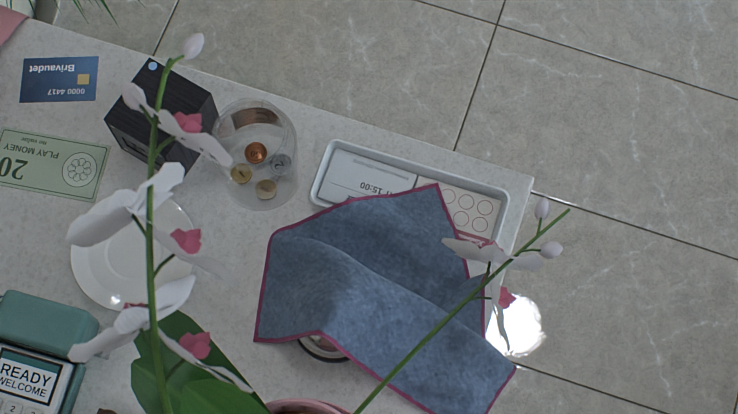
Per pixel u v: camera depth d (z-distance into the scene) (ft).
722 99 6.463
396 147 3.692
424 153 3.684
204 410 2.618
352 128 3.716
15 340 3.327
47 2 6.695
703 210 6.235
